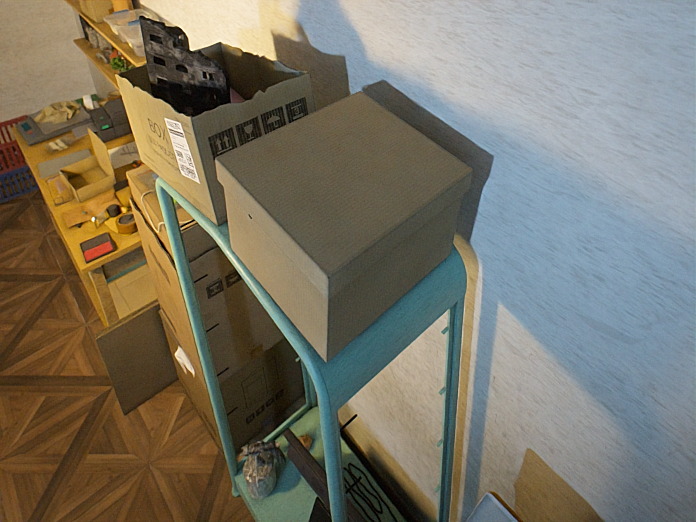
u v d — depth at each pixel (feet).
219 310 6.214
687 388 3.062
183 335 6.598
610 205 3.070
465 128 3.793
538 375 4.034
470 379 4.768
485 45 3.409
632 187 2.925
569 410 3.892
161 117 4.041
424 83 3.979
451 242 3.813
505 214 3.757
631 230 3.016
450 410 4.710
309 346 3.216
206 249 5.852
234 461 6.818
